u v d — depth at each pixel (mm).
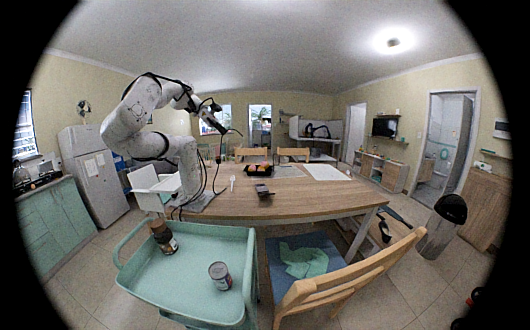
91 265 491
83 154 721
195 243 441
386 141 2255
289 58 2026
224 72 2613
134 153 269
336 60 1832
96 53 609
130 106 186
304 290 141
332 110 4532
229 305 238
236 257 398
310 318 503
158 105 346
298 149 1523
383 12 496
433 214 625
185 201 519
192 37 1190
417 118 1387
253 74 2866
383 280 604
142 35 801
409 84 1356
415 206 1374
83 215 683
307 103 4478
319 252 570
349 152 4082
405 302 369
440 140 1802
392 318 322
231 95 4305
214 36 1274
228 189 727
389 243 536
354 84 2807
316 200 597
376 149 2585
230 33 1260
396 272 617
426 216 1089
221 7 770
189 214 494
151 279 257
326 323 451
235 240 476
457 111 1120
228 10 831
